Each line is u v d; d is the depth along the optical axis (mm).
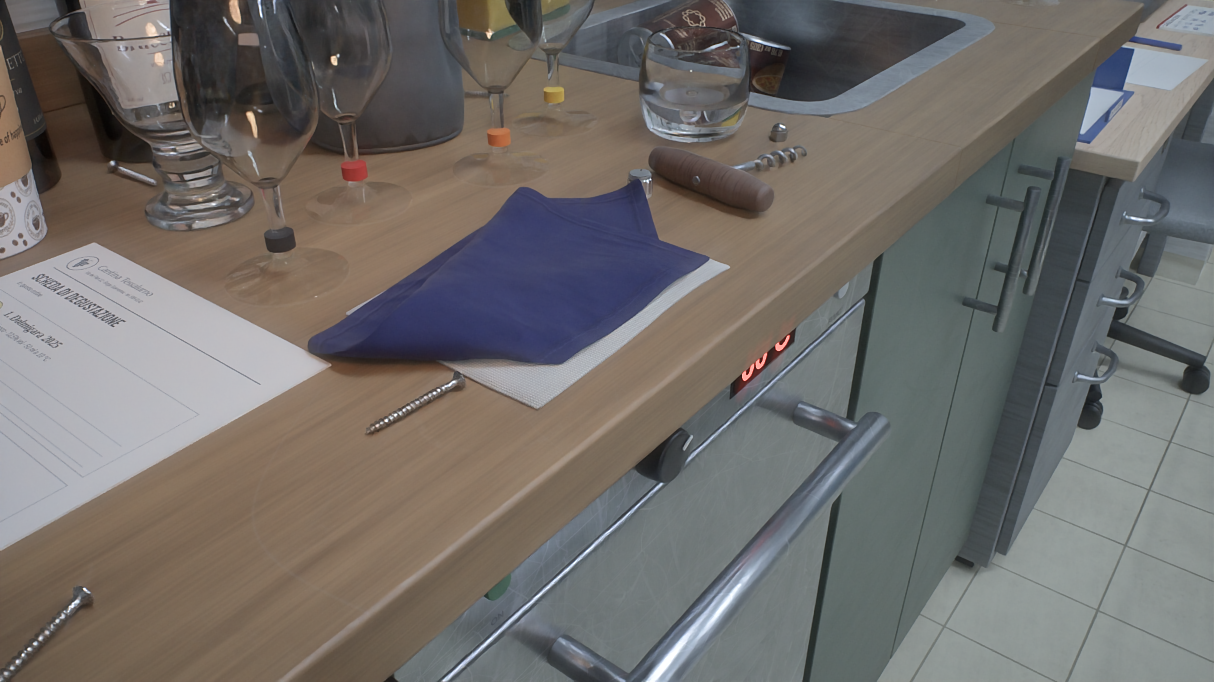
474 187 594
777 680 848
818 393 676
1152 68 1420
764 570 520
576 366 416
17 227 514
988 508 1454
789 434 655
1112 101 1272
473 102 740
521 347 415
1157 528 1622
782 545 534
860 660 1107
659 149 595
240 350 431
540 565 440
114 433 378
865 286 680
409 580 311
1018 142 889
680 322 450
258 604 302
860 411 765
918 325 820
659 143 658
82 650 287
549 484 359
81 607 302
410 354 411
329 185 599
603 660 467
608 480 396
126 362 423
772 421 620
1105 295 1409
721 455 570
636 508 503
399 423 384
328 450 369
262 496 347
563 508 373
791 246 518
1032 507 1578
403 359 425
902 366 822
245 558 320
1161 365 2052
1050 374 1320
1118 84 1320
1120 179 1125
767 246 519
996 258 977
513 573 423
